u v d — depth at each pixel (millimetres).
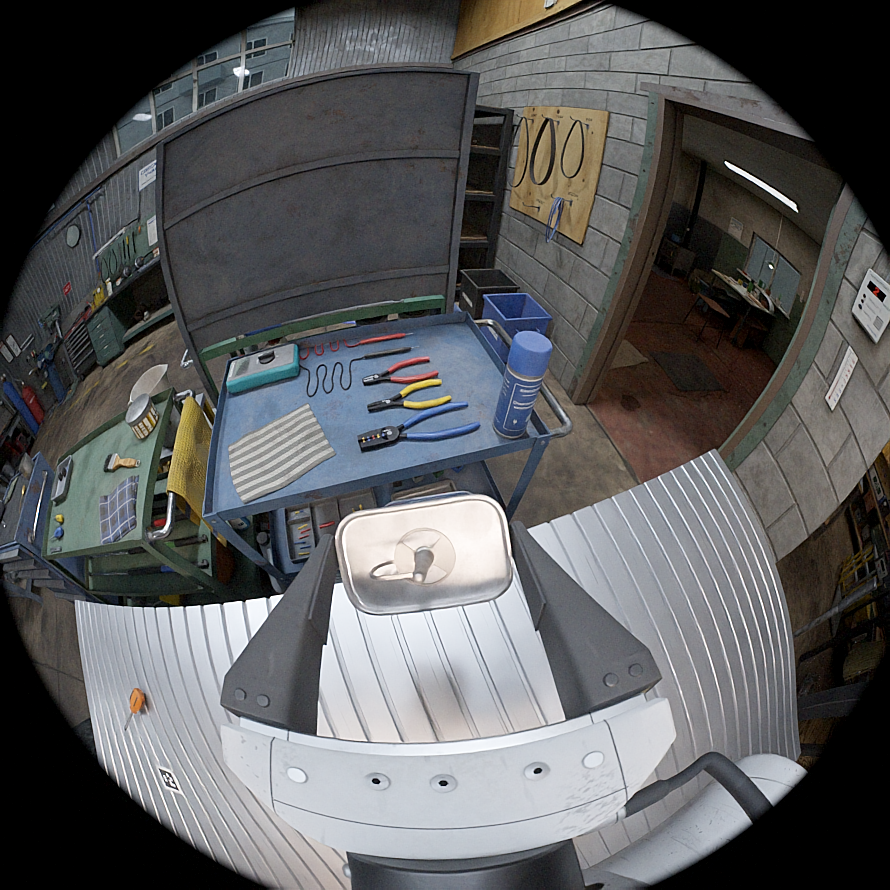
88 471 460
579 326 1686
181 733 197
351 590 134
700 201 2992
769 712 217
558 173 1291
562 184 1313
